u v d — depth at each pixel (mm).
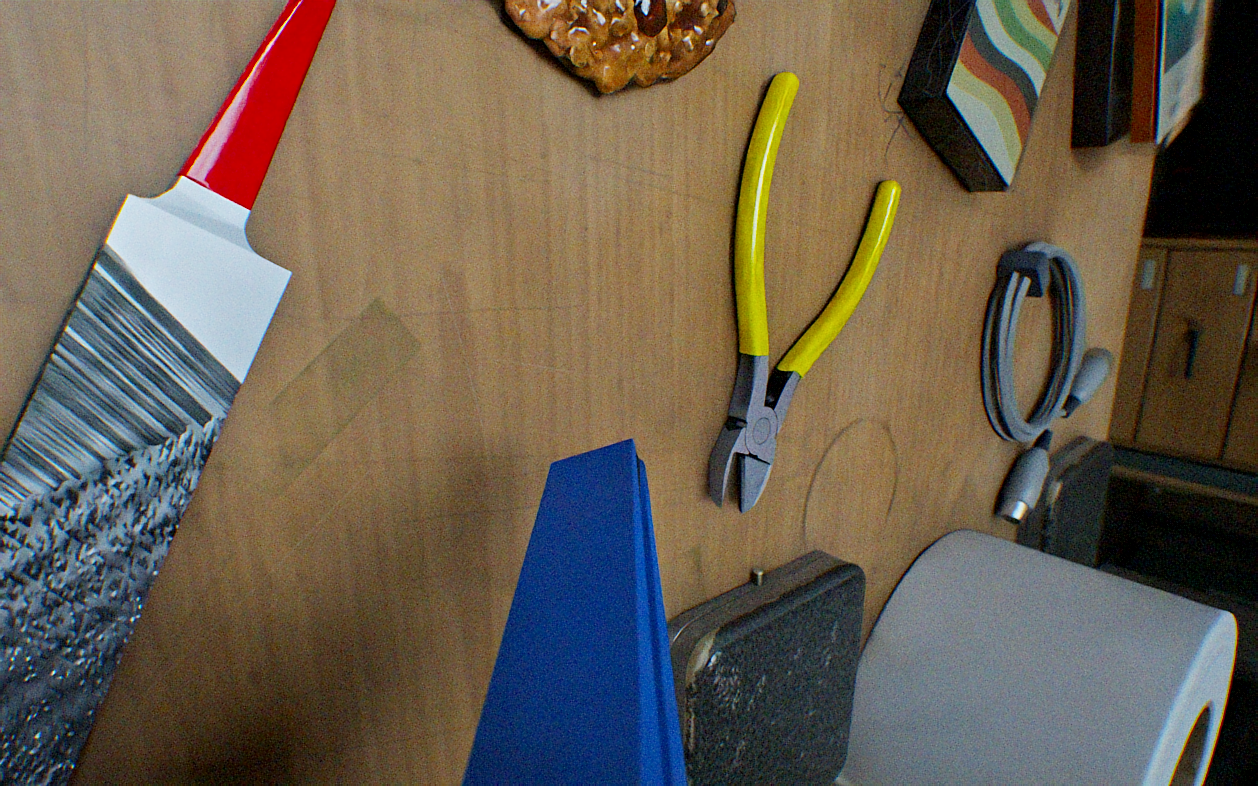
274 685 147
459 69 147
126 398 115
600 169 175
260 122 121
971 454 347
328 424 144
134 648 129
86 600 116
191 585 133
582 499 127
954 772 275
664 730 94
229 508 135
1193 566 3444
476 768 87
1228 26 1900
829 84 224
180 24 116
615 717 86
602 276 181
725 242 208
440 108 146
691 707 214
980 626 290
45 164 108
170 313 117
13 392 111
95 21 109
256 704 146
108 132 112
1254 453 1486
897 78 247
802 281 234
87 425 112
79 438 112
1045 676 267
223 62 120
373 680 162
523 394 173
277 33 121
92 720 119
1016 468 378
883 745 297
